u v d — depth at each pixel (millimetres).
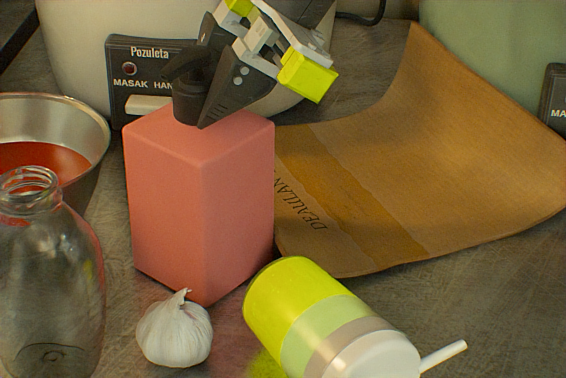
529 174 842
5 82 1021
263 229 751
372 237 798
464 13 846
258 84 662
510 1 806
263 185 729
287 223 806
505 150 858
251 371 682
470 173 872
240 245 735
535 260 787
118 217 828
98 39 858
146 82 850
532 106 843
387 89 1018
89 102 912
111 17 840
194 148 677
